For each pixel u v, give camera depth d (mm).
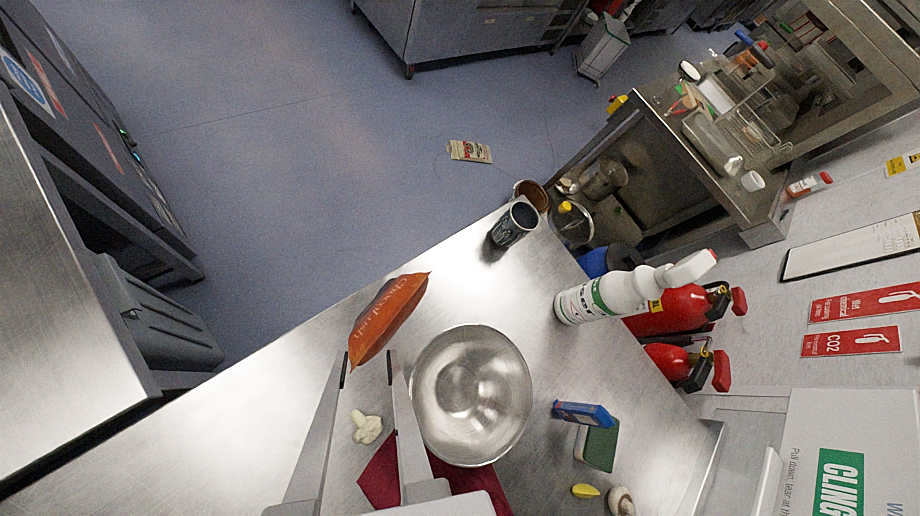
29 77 578
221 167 1359
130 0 1519
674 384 807
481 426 469
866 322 605
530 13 2133
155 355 645
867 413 270
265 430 386
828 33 2849
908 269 642
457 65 2311
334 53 1896
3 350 317
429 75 2142
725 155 1311
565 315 603
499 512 445
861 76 1807
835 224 963
